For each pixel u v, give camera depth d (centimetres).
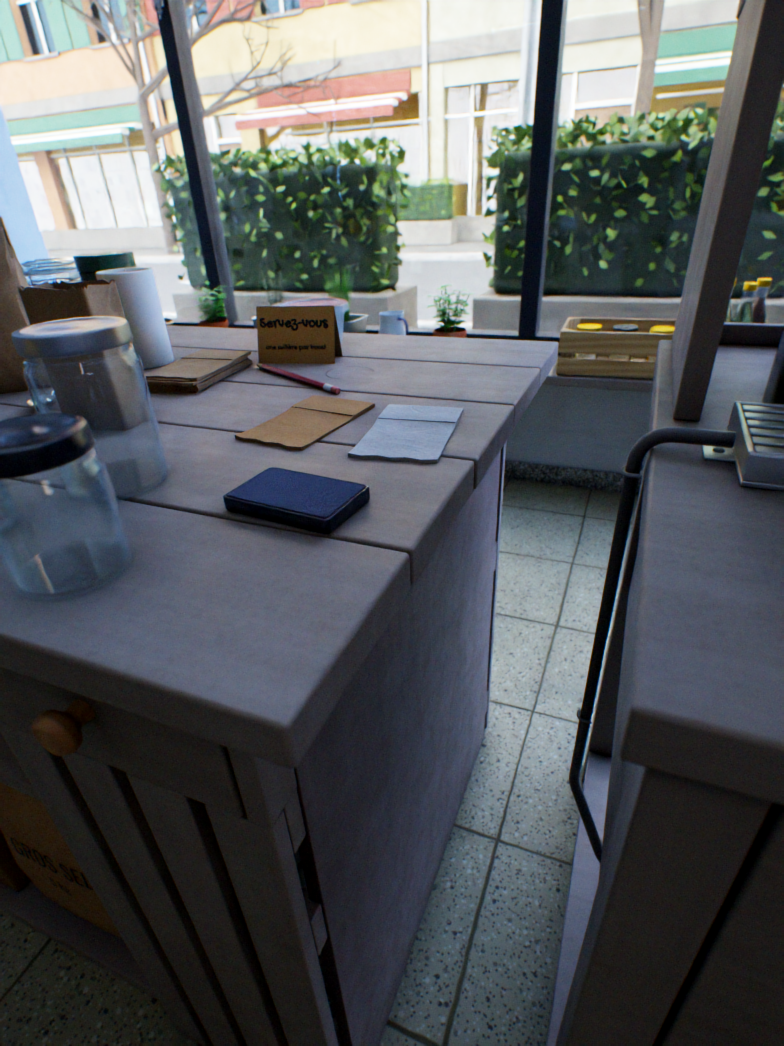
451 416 53.2
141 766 37.9
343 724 44.0
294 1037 56.3
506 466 216.1
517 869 92.6
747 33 40.0
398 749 59.2
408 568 34.2
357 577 32.0
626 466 42.1
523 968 80.8
